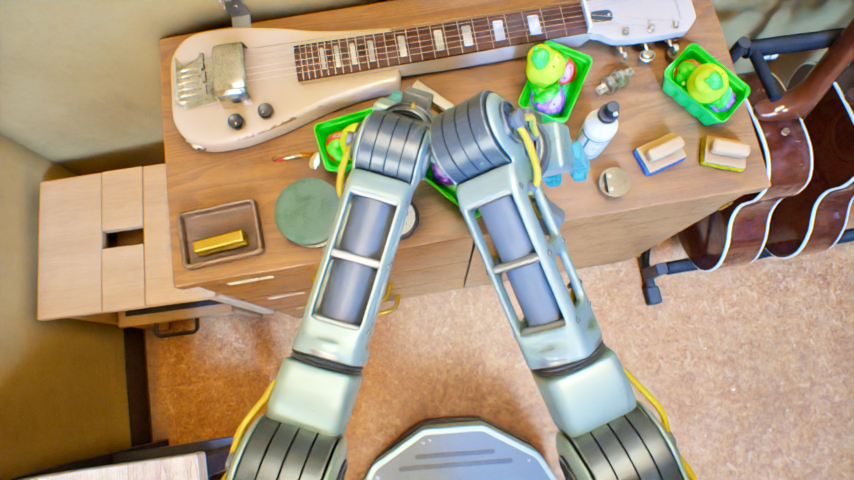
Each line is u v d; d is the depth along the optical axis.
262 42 0.866
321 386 0.484
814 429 1.511
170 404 1.539
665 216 0.975
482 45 0.846
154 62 1.001
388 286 1.162
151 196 1.189
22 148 1.188
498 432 1.271
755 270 1.609
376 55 0.843
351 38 0.851
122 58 0.971
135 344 1.527
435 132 0.483
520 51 0.870
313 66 0.840
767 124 1.103
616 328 1.576
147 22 0.893
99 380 1.336
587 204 0.848
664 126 0.874
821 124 1.197
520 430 1.518
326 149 0.823
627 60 0.899
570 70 0.843
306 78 0.837
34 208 1.199
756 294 1.594
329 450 0.465
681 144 0.826
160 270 1.154
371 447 1.512
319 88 0.849
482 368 1.554
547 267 0.469
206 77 0.826
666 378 1.546
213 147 0.845
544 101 0.823
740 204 1.209
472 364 1.557
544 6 0.922
